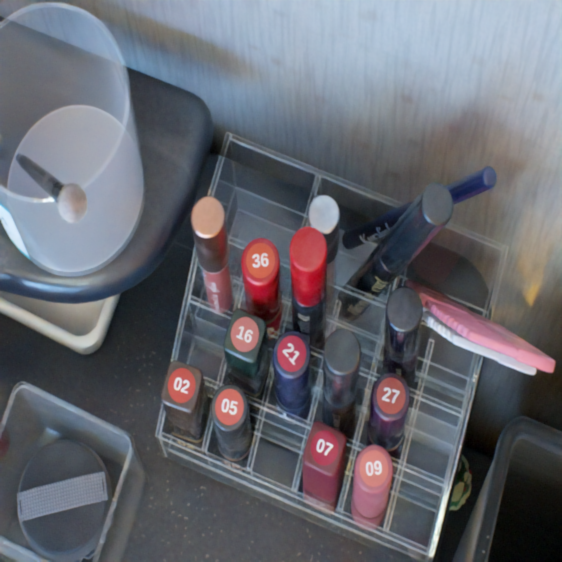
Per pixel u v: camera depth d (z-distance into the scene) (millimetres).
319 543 747
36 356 779
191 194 717
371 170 789
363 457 680
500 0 604
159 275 790
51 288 703
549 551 883
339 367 644
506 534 889
